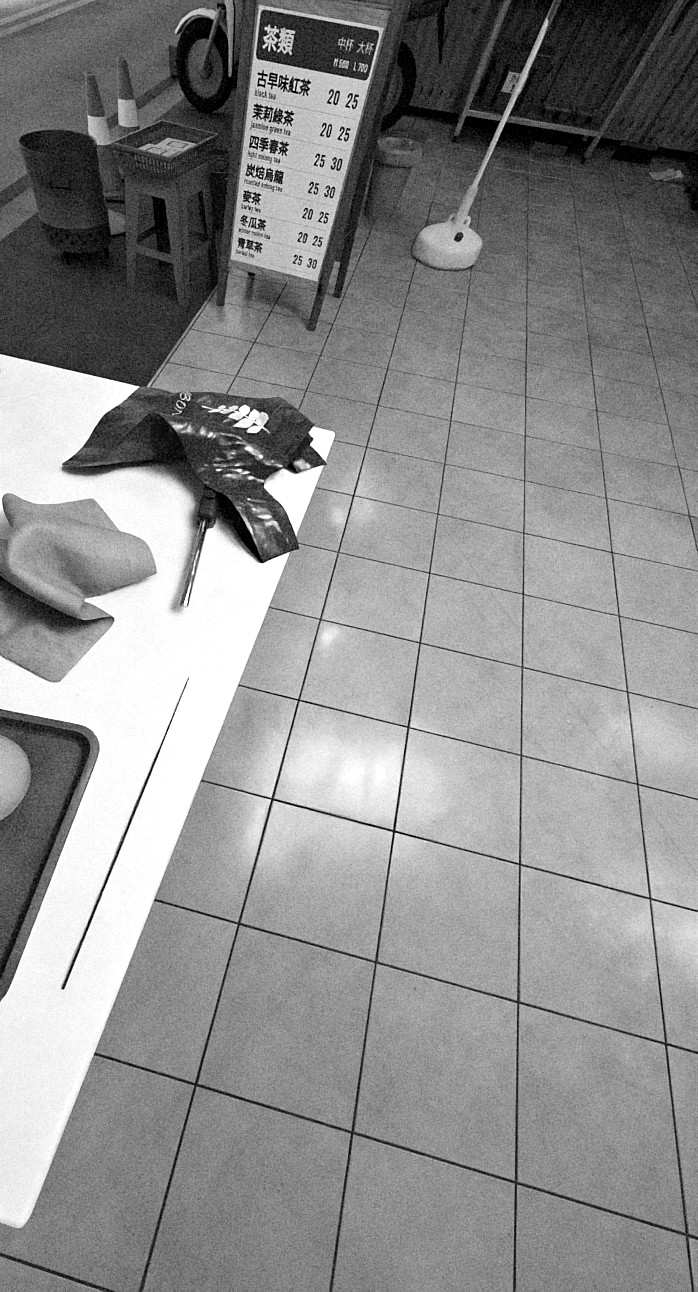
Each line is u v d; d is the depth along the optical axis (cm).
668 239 266.3
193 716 41.7
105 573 44.2
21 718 38.8
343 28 130.5
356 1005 87.7
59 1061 30.0
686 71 287.2
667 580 142.9
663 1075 85.4
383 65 132.9
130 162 167.1
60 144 189.3
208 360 183.5
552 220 269.4
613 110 293.6
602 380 193.3
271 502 50.4
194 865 97.4
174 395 61.2
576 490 160.0
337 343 194.7
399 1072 83.4
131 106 236.7
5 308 192.4
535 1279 72.5
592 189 296.8
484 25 301.9
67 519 44.0
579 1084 84.1
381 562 139.8
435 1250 73.3
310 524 145.2
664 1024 89.3
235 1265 71.3
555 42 300.7
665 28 261.9
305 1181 76.1
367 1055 84.3
